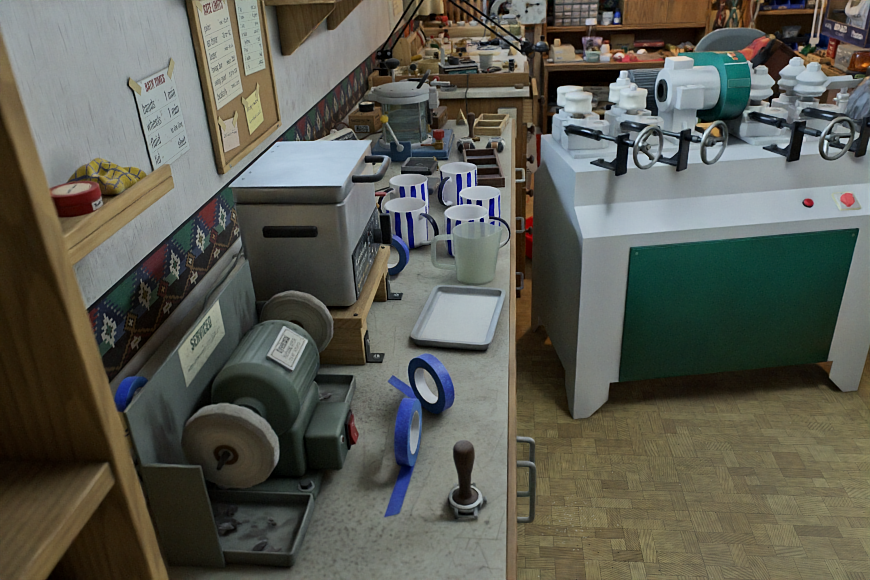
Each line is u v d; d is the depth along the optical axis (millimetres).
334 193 988
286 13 1770
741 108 2225
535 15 4518
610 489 2068
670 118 2270
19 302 456
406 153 2046
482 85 2804
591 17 4687
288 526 805
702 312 2216
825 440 2217
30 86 873
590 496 2046
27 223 429
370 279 1172
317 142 1190
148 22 1155
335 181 997
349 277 1051
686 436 2264
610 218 2111
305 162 1088
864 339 2341
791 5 4512
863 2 3722
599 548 1875
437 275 1380
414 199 1526
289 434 825
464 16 4361
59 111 930
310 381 863
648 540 1892
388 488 858
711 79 2213
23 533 451
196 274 1335
